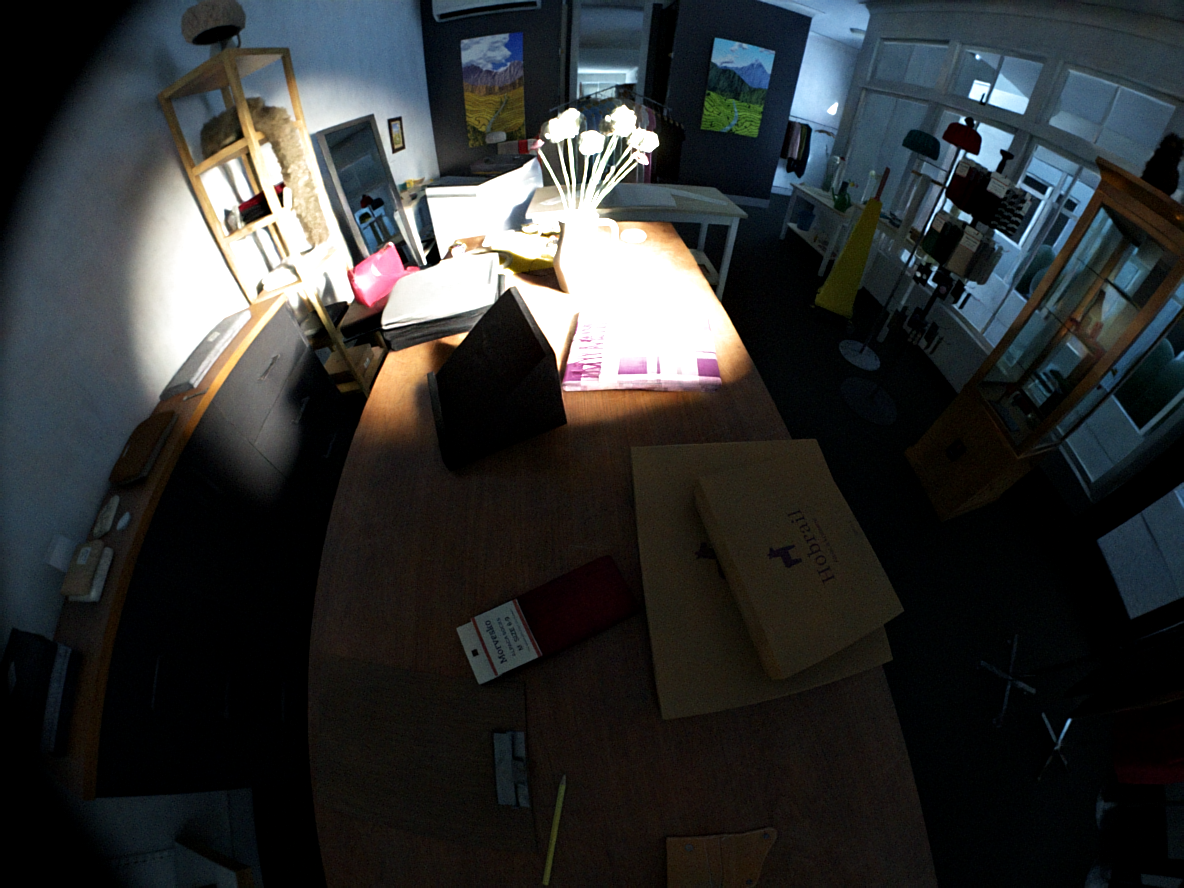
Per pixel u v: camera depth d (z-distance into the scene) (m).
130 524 0.268
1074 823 0.554
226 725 0.376
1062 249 0.763
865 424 2.003
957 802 0.805
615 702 0.379
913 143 1.248
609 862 0.251
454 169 3.134
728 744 0.358
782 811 0.304
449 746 0.305
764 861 0.259
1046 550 1.594
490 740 0.322
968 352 2.208
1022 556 1.557
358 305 1.008
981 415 1.355
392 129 1.842
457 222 1.923
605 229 1.165
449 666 0.369
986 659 1.202
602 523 0.521
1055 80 0.703
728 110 3.241
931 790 0.860
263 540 0.791
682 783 0.325
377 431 0.562
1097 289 0.897
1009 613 1.343
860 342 2.542
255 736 0.461
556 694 0.375
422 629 0.389
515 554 0.475
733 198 4.346
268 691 0.601
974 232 1.059
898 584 1.429
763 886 0.237
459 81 2.256
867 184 2.784
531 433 0.585
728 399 0.696
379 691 0.321
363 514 0.465
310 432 1.147
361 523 0.456
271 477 0.878
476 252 0.988
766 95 3.102
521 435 0.575
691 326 0.773
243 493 0.721
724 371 0.744
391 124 1.785
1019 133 1.137
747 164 3.937
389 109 1.699
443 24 1.619
